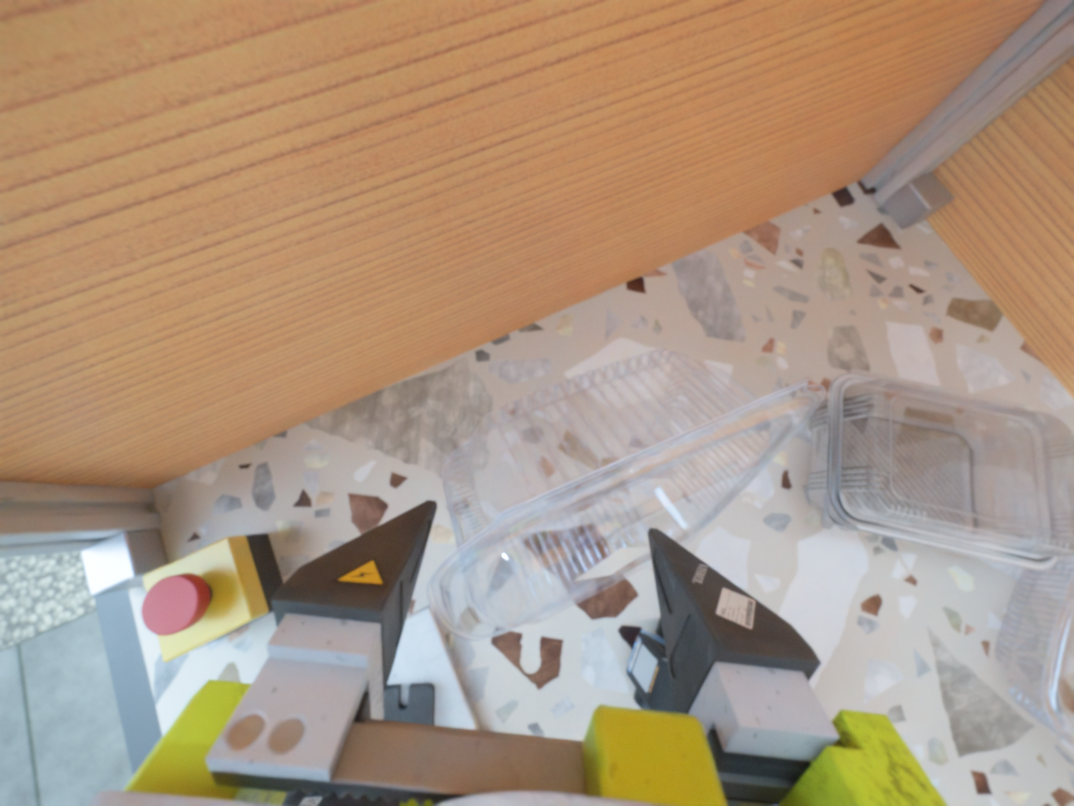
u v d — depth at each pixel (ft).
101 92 0.415
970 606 1.258
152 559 1.166
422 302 1.015
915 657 1.217
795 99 0.958
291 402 1.174
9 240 0.496
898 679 1.201
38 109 0.406
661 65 0.697
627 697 1.167
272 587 1.151
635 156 0.881
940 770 1.148
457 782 0.264
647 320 1.462
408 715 1.075
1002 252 1.445
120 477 1.120
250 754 0.252
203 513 1.254
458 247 0.887
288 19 0.429
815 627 1.229
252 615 1.034
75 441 0.895
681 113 0.825
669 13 0.618
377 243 0.769
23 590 3.278
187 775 0.267
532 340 1.429
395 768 0.266
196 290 0.681
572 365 1.411
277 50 0.448
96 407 0.827
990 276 1.502
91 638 3.210
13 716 3.069
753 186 1.265
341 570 0.358
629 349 1.432
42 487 0.971
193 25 0.402
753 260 1.538
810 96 0.974
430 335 1.188
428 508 0.494
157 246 0.584
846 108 1.098
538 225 0.946
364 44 0.478
